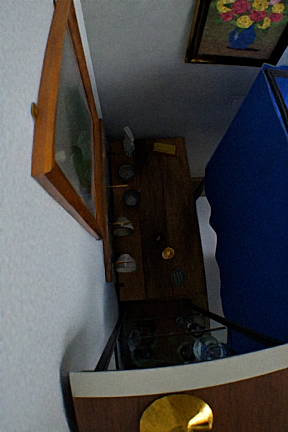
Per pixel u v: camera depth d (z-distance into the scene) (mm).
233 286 1172
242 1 646
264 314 845
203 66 984
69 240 460
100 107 1219
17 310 221
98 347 619
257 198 866
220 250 1321
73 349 390
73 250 483
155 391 290
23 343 219
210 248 1966
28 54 274
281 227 728
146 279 1331
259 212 889
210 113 1335
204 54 906
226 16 717
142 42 845
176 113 1323
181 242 1380
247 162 922
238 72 1016
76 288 473
